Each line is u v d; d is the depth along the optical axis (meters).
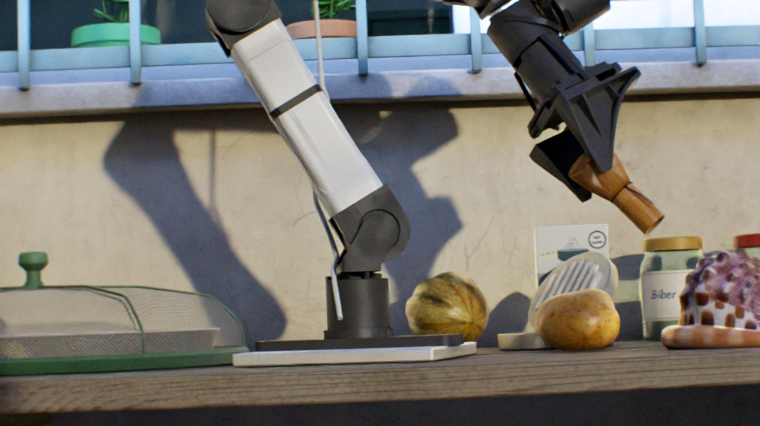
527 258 1.909
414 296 1.790
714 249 1.917
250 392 1.293
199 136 1.909
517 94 1.887
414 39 1.884
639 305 1.908
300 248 1.901
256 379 1.294
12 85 1.907
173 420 1.879
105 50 1.872
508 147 1.919
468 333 1.766
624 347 1.605
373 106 1.918
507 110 1.923
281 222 1.903
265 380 1.295
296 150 1.516
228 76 1.916
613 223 1.916
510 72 1.887
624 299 1.908
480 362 1.345
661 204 1.919
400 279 1.902
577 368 1.303
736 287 1.448
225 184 1.905
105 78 1.911
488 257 1.907
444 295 1.763
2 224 1.892
